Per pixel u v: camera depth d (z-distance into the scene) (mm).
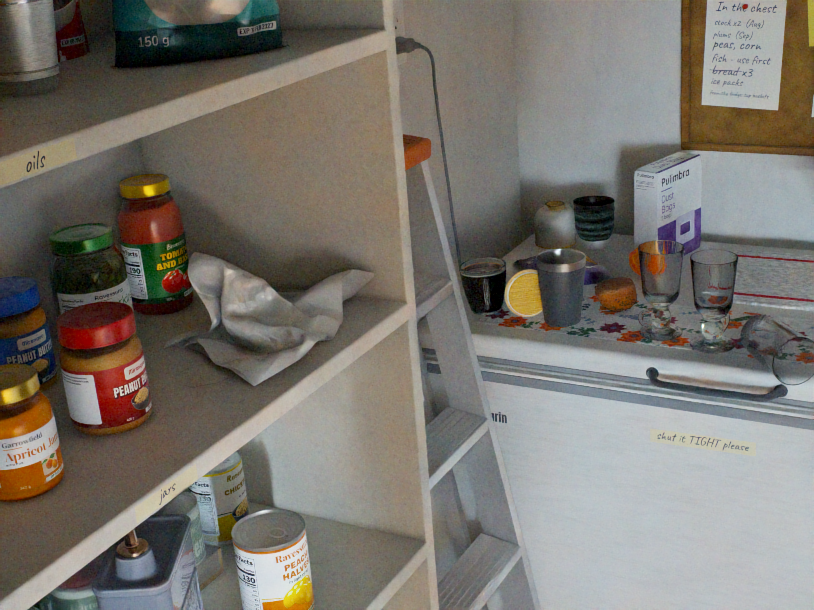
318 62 1190
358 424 1524
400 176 1374
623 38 2418
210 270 1320
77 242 1285
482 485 2078
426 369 2029
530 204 2650
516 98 2576
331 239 1442
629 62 2429
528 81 2549
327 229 1439
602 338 1980
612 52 2439
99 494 1035
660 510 1985
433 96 2237
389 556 1509
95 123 934
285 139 1422
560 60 2498
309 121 1397
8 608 898
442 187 2311
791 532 1884
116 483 1051
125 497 1027
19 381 1017
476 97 2401
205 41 1175
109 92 1061
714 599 1996
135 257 1411
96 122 937
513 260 2384
